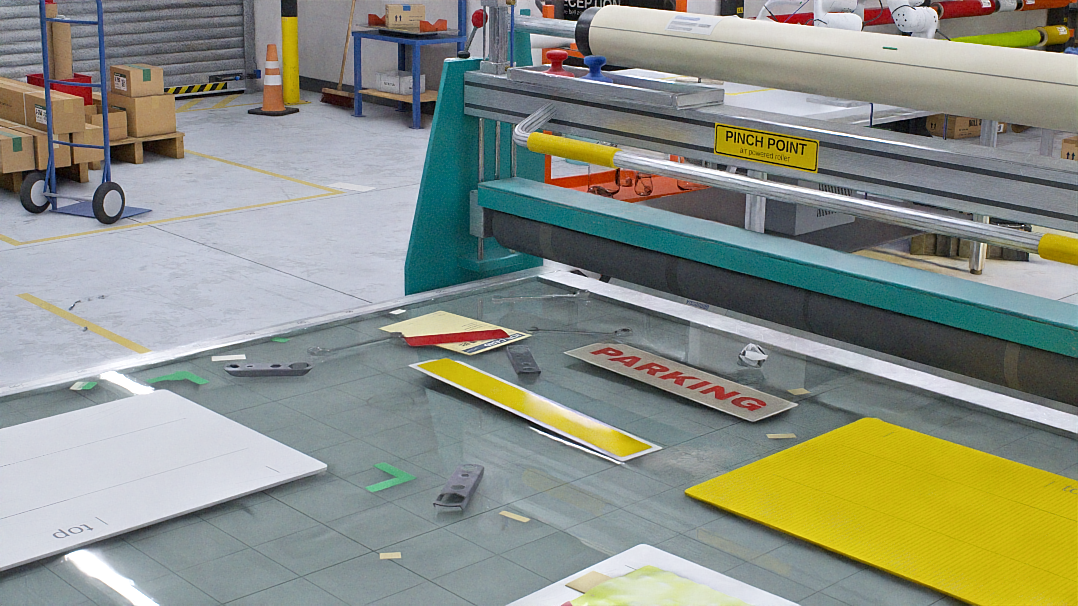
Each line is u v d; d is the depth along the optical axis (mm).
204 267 6456
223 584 1677
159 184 8080
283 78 10793
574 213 2637
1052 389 2046
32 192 7303
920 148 2142
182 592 1657
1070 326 1991
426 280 2870
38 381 2282
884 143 2184
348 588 1673
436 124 2809
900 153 2167
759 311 2400
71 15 10218
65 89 8679
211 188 8002
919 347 2185
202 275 6332
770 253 2338
